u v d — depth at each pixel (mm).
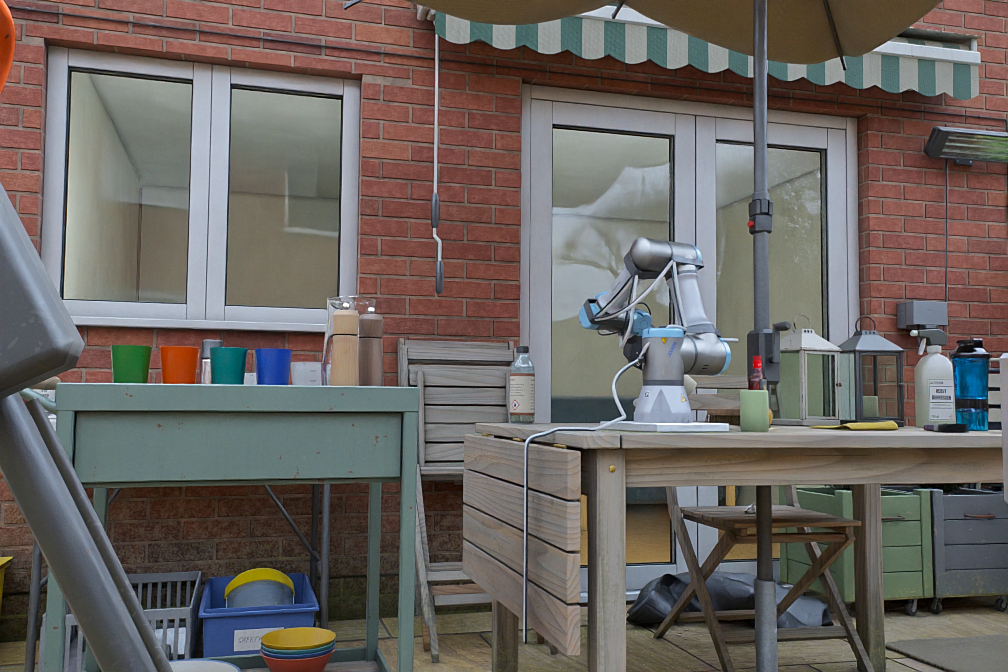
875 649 2752
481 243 3595
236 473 1537
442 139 3576
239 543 3276
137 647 440
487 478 2292
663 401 1953
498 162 3632
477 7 3079
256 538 3295
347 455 1588
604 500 1785
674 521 2935
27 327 391
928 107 4208
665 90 3854
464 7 3085
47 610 1437
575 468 1736
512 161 3648
